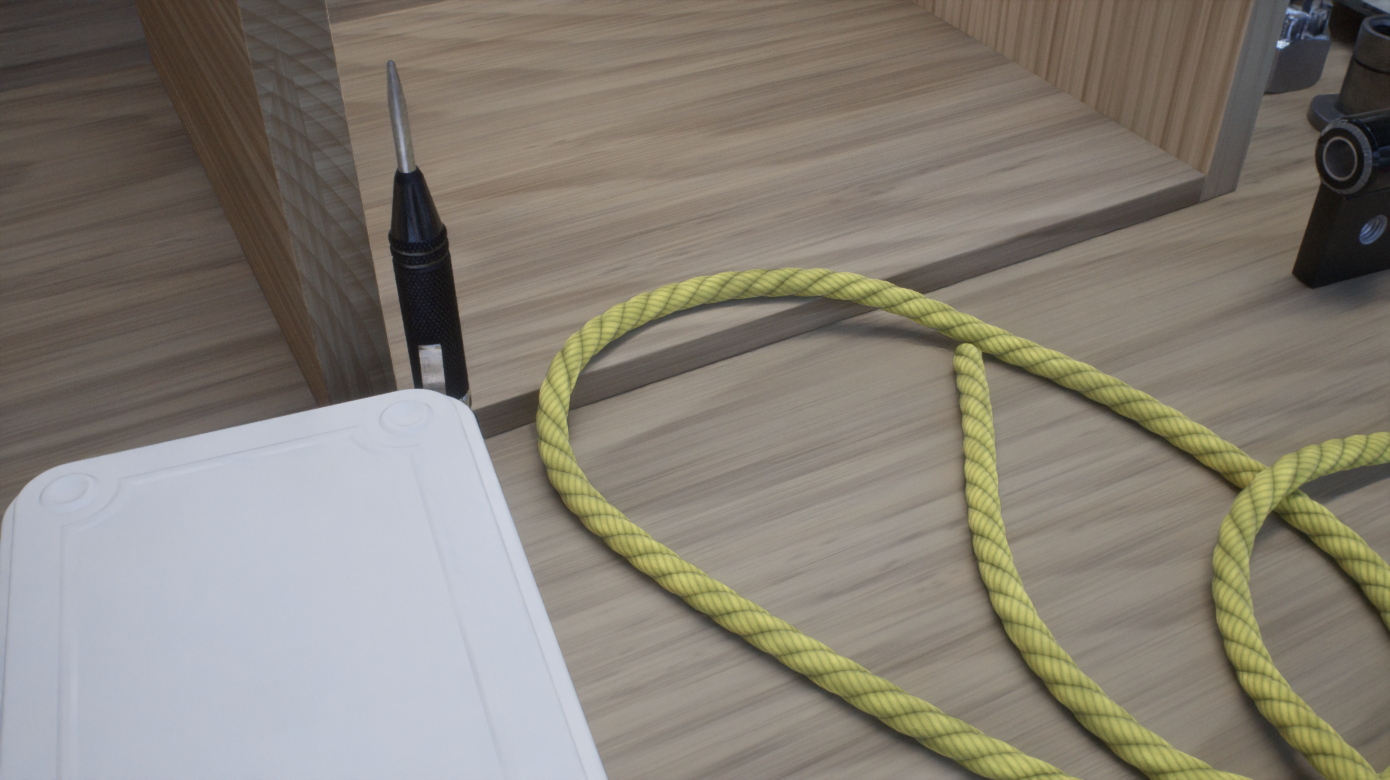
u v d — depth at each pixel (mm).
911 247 433
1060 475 363
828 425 380
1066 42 515
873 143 489
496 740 232
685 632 319
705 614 324
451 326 320
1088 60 507
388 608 257
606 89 526
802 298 410
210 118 397
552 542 344
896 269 422
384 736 233
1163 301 428
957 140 491
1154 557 338
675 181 468
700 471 365
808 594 329
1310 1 553
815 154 483
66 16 527
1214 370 399
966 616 323
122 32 541
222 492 283
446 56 552
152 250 434
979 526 336
